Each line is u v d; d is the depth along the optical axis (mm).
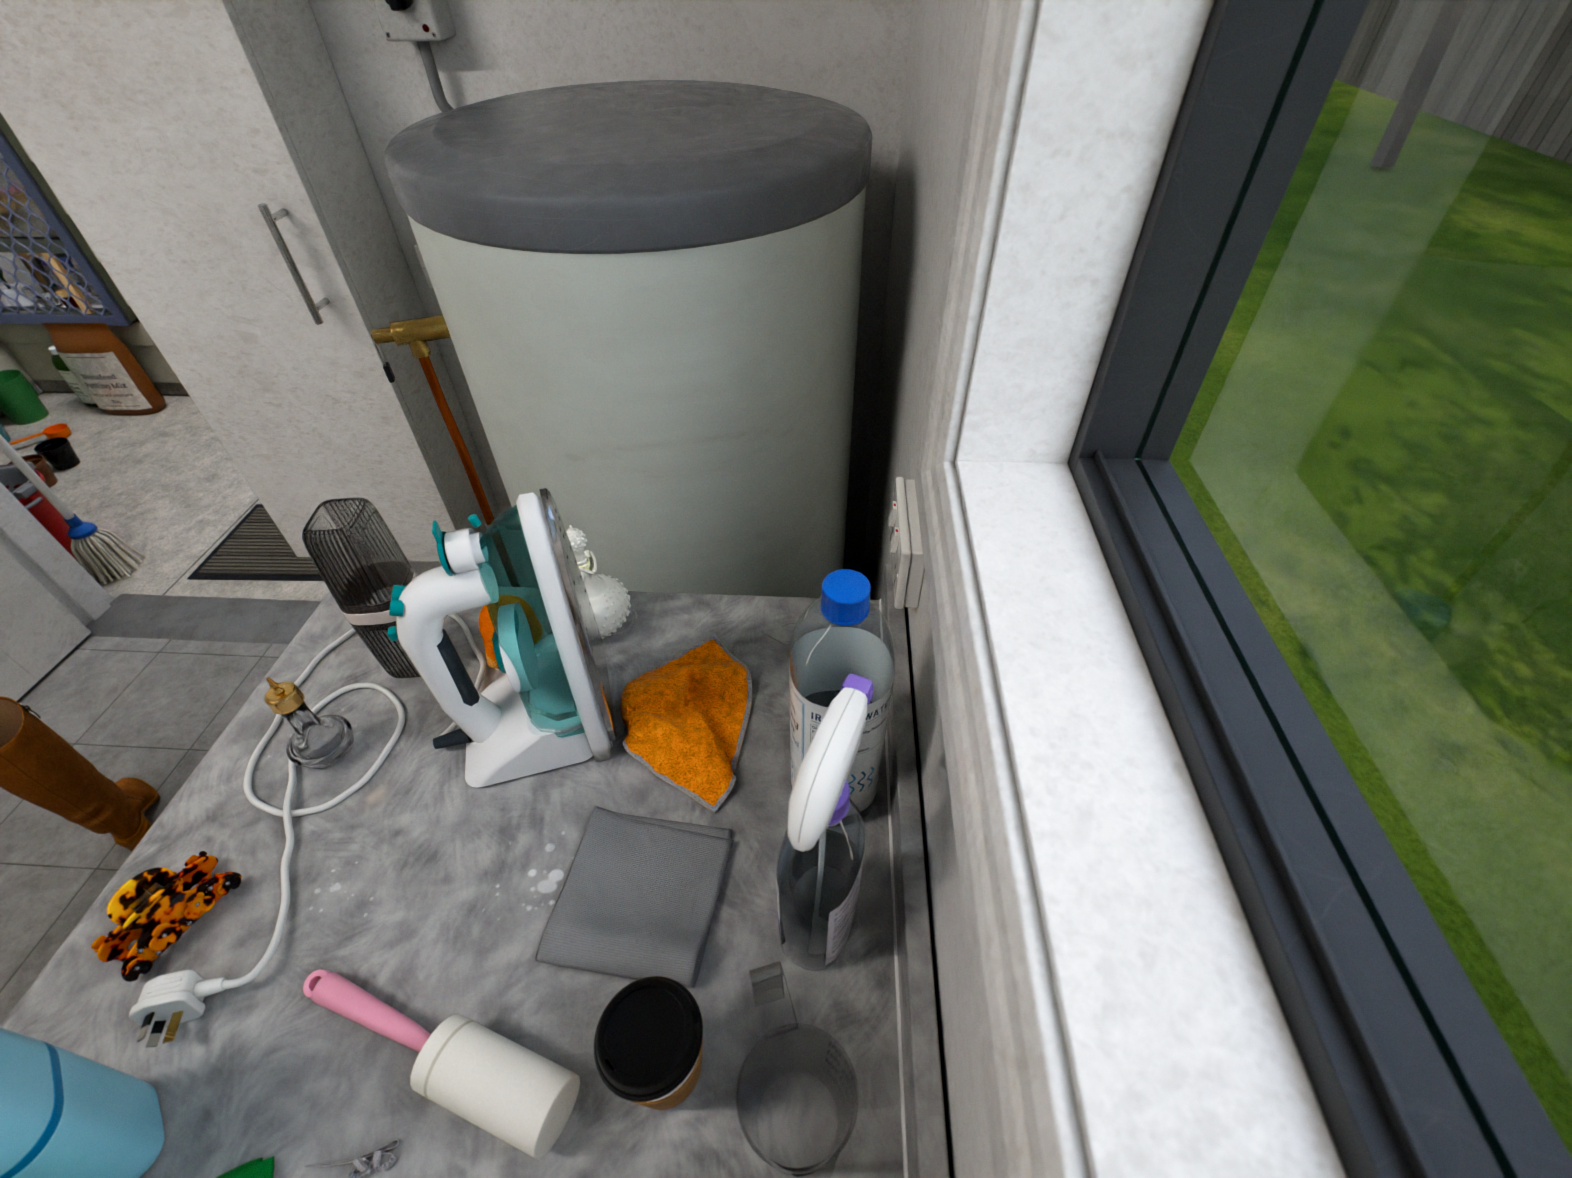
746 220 645
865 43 980
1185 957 256
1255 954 257
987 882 305
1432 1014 230
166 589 2152
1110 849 286
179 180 989
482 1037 480
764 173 639
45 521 2121
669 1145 469
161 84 909
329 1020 523
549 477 839
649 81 925
